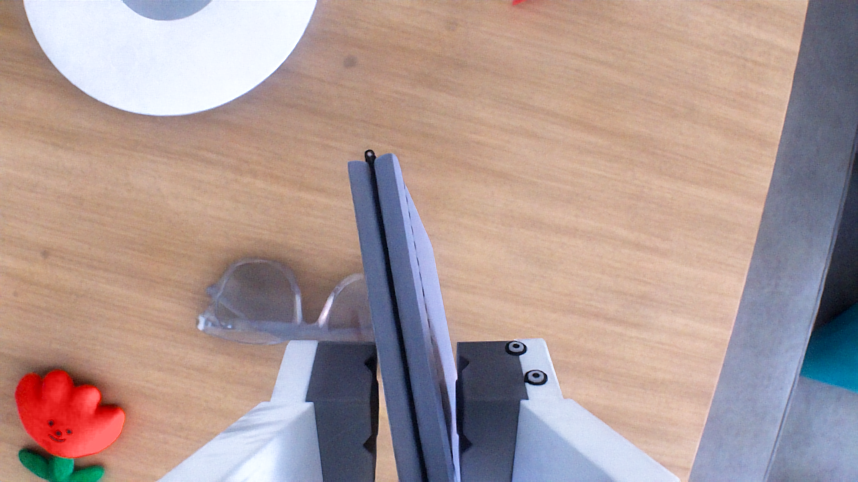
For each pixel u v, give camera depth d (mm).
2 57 367
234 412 389
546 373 92
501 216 394
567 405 86
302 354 97
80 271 378
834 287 750
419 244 111
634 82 395
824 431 760
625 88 395
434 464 84
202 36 358
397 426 85
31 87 369
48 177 373
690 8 395
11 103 369
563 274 399
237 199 382
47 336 378
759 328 579
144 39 356
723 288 407
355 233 388
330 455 92
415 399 86
